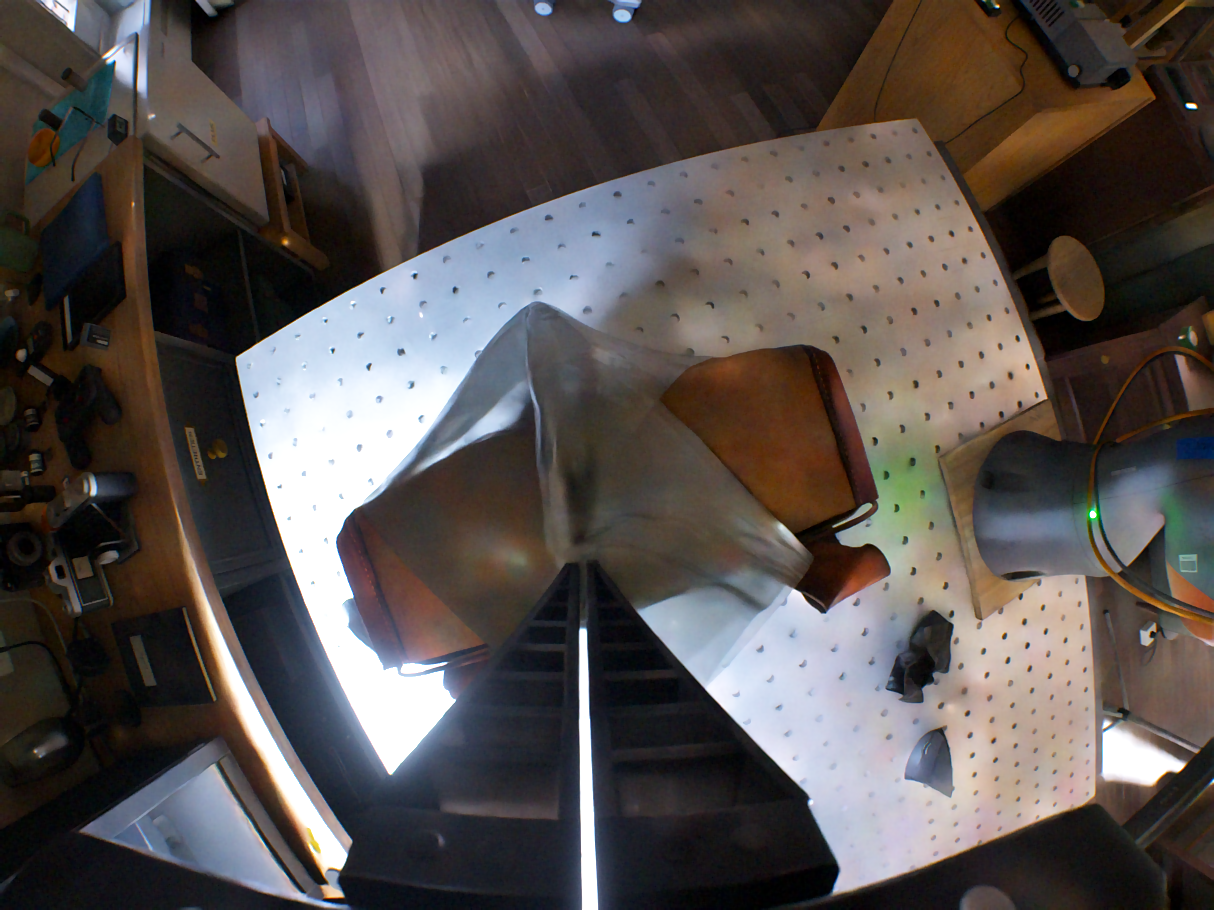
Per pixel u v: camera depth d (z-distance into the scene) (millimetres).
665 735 78
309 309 1307
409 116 1418
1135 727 1385
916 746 622
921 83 842
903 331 639
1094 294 1113
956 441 637
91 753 531
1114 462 396
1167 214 1342
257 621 708
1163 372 850
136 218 555
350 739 754
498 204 1413
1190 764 713
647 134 1417
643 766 65
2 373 542
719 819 51
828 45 1427
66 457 540
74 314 533
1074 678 630
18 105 618
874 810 627
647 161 1415
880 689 632
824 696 631
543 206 641
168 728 533
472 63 1422
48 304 527
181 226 810
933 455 636
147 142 621
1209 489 262
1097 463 418
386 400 636
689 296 639
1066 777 627
